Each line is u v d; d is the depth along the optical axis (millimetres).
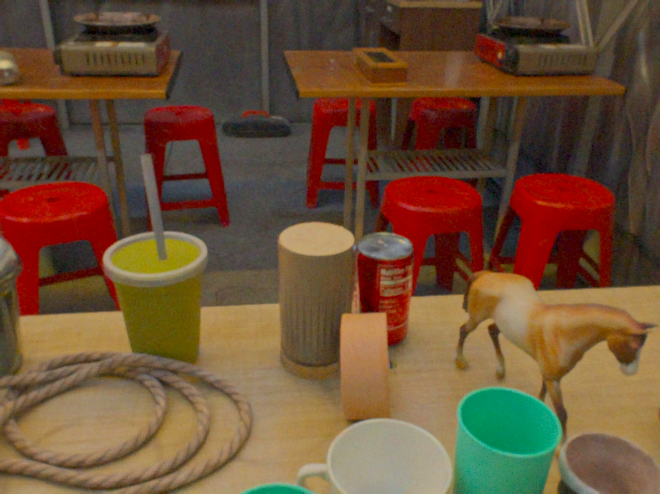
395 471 534
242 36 3957
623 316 517
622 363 527
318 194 3142
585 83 2076
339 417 622
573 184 2053
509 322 592
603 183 2871
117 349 711
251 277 2385
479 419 523
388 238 720
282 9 3923
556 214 1899
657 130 2497
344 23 4018
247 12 3898
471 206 1872
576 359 564
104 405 629
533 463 455
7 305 630
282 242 628
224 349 716
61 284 2303
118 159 2351
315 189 2942
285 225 2807
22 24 3745
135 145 3743
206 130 2615
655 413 642
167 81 1945
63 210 1762
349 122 2415
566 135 3148
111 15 2193
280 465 565
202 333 743
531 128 3553
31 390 647
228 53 3987
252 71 4058
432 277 2423
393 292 687
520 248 1988
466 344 737
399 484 531
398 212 1887
